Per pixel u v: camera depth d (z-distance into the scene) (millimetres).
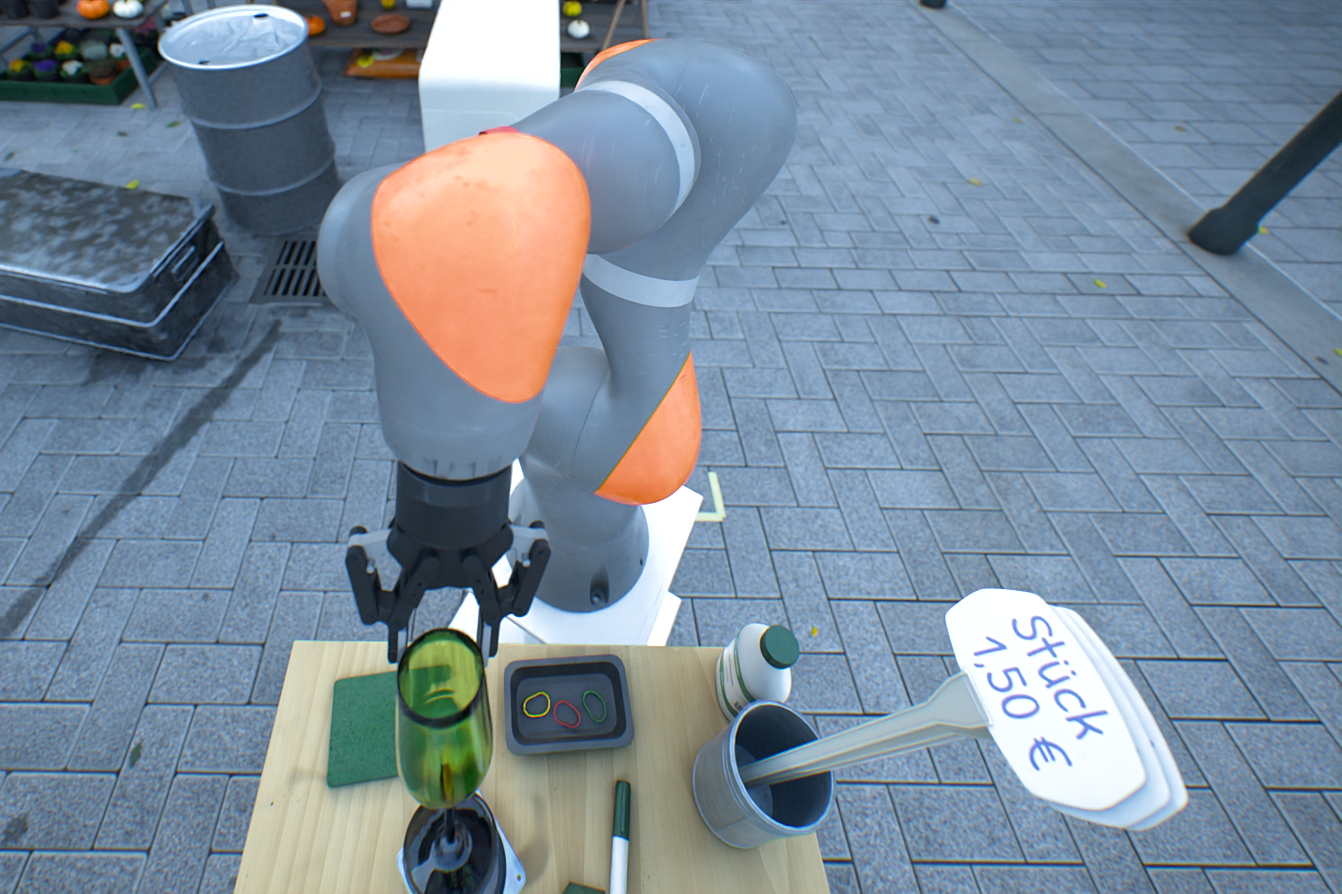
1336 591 1558
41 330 2042
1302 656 1453
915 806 1248
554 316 349
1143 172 2861
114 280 1792
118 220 1981
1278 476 1780
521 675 785
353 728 746
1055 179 2806
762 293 2262
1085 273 2376
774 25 3959
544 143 352
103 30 3439
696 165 518
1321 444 1857
